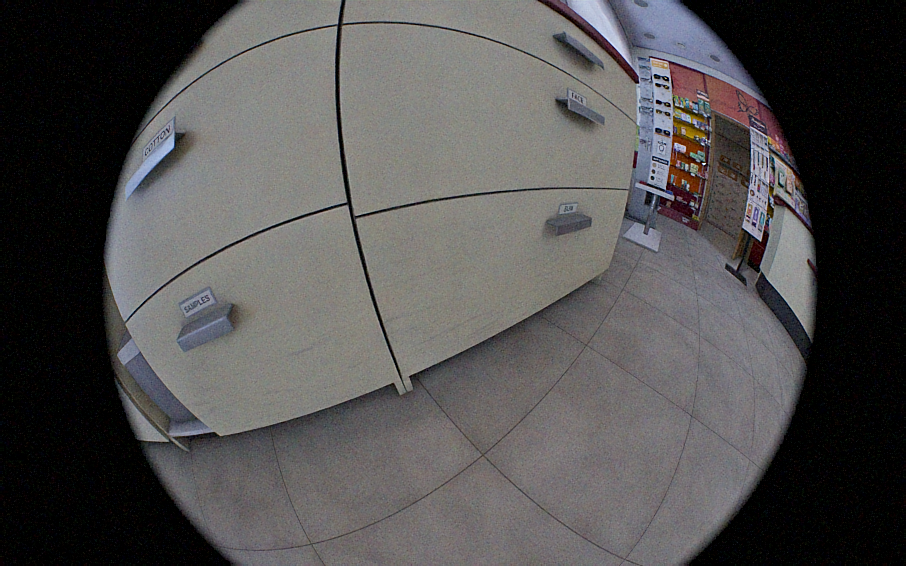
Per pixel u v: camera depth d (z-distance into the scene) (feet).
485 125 0.876
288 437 1.157
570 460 1.107
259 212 0.569
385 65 0.530
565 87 0.939
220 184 0.412
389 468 1.125
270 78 0.324
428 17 0.444
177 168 0.222
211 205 0.418
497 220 1.207
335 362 1.076
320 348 0.985
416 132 0.753
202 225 0.417
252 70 0.248
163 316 0.337
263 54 0.229
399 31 0.450
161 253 0.280
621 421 1.259
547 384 1.670
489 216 1.164
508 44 0.655
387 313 1.118
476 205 1.086
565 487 0.947
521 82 0.817
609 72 1.003
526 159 1.095
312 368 1.006
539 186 1.246
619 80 1.098
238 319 0.661
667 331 1.963
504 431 1.367
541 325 2.258
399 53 0.520
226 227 0.499
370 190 0.785
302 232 0.709
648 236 4.583
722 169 6.980
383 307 1.087
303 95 0.447
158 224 0.228
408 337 1.281
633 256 3.664
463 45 0.593
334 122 0.572
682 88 3.612
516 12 0.522
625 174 1.820
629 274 3.086
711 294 2.467
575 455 1.130
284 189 0.593
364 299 1.006
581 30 0.681
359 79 0.521
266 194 0.557
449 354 1.580
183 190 0.290
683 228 6.342
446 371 1.834
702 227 7.645
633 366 1.674
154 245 0.233
